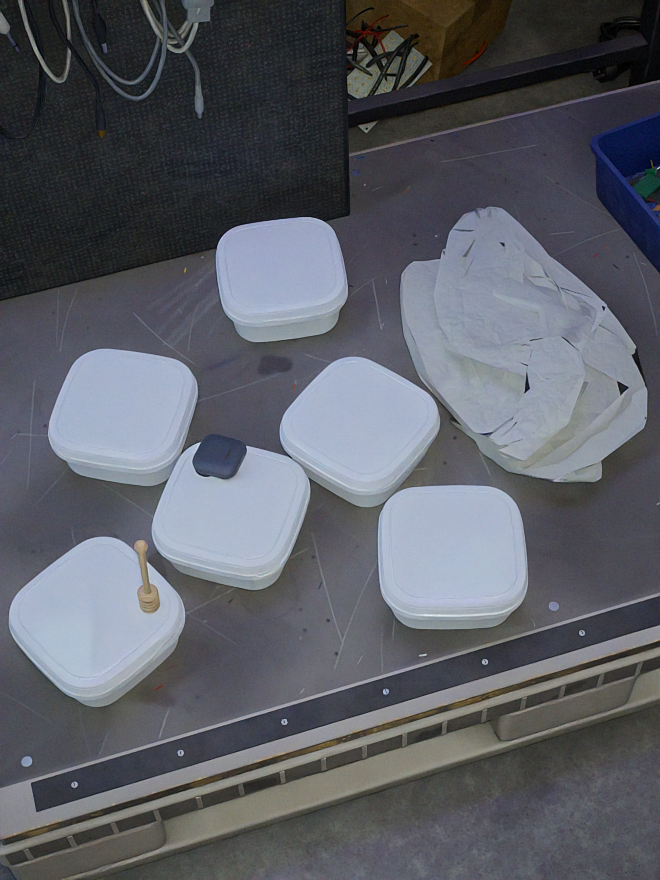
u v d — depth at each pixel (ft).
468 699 4.536
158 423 4.912
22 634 4.457
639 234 5.552
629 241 5.651
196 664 4.624
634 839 4.804
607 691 4.817
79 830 4.387
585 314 5.160
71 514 4.975
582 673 4.634
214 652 4.647
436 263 5.547
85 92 4.861
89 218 5.335
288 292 5.245
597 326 5.140
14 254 5.366
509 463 4.862
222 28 4.821
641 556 4.811
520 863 4.768
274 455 4.826
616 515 4.909
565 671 4.593
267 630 4.688
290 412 4.928
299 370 5.319
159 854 4.759
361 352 5.361
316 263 5.323
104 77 4.757
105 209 5.323
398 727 4.541
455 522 4.640
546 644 4.625
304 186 5.545
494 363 5.008
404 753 4.923
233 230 5.441
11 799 4.374
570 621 4.675
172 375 5.034
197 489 4.748
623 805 4.874
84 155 5.083
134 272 5.631
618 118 6.065
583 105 6.119
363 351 5.363
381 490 4.794
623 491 4.965
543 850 4.791
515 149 5.974
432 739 4.950
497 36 7.199
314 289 5.250
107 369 5.056
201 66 4.923
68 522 4.956
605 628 4.652
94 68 4.793
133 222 5.421
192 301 5.533
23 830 4.316
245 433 5.157
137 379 5.024
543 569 4.792
